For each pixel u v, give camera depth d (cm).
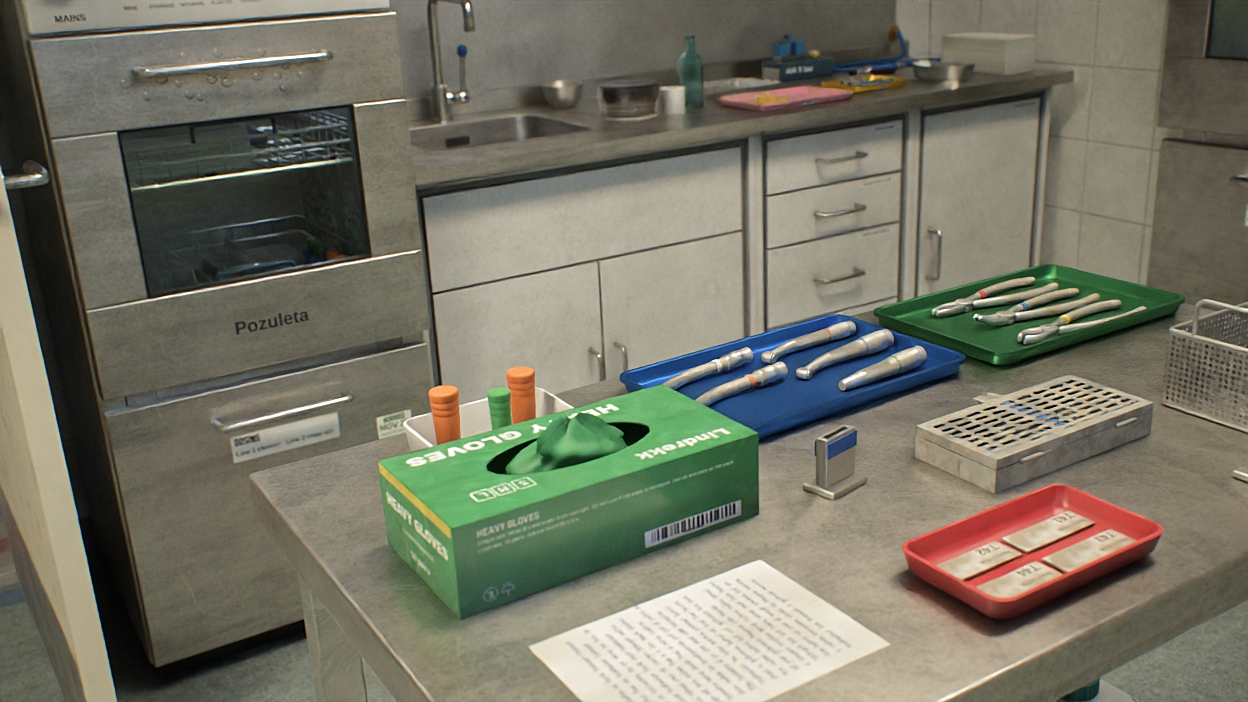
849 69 336.8
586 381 266.8
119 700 223.1
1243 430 97.7
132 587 221.8
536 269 252.7
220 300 207.5
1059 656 70.9
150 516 213.1
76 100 187.7
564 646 72.9
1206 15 261.5
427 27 284.3
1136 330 122.1
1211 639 225.4
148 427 208.8
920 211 309.1
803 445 99.2
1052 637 71.5
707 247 275.2
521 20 296.6
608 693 68.2
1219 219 271.3
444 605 78.0
